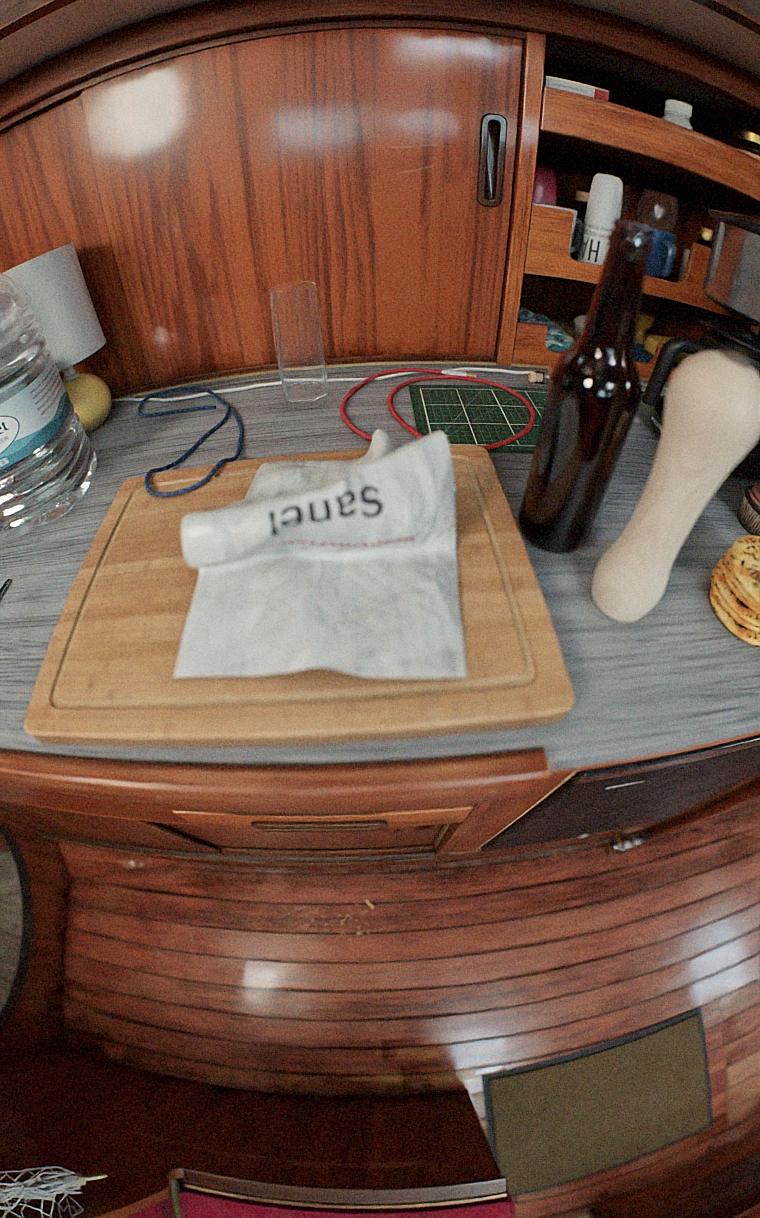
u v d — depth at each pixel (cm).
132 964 80.3
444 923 91.7
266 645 29.0
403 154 36.7
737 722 27.9
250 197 39.6
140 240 41.1
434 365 62.1
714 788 58.3
